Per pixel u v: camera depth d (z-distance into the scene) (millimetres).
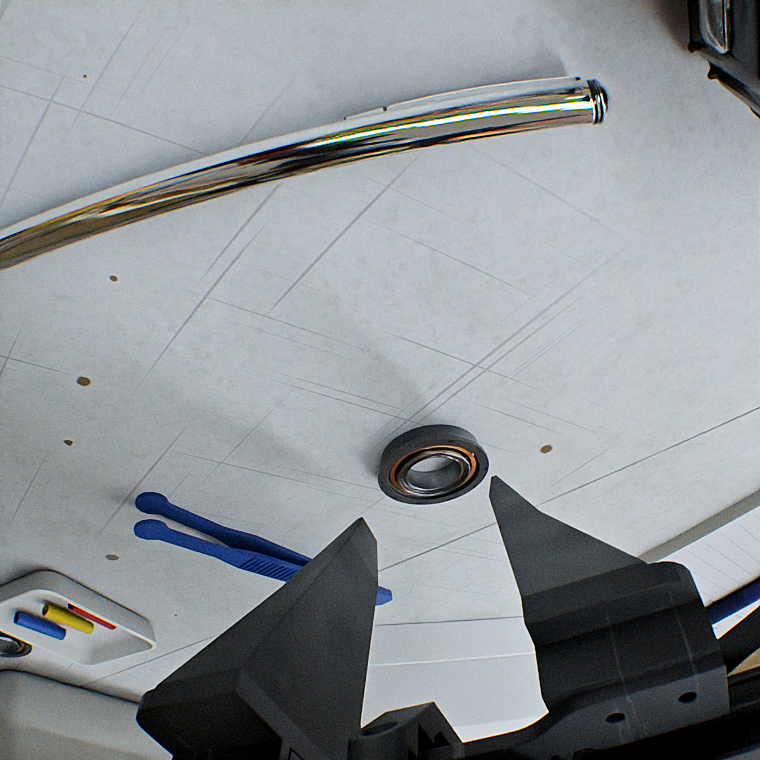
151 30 96
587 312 172
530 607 109
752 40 84
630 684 99
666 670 98
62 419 170
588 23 108
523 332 174
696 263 162
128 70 101
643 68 117
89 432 176
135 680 334
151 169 119
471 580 290
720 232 154
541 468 228
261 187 115
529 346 179
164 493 205
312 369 173
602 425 213
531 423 207
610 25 109
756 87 93
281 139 110
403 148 112
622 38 111
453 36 108
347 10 101
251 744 130
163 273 140
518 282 160
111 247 131
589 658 104
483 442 211
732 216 151
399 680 301
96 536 218
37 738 289
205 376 168
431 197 137
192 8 95
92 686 335
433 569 276
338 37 105
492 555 274
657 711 101
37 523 206
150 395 169
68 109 104
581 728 103
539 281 161
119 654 277
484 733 310
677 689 97
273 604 150
